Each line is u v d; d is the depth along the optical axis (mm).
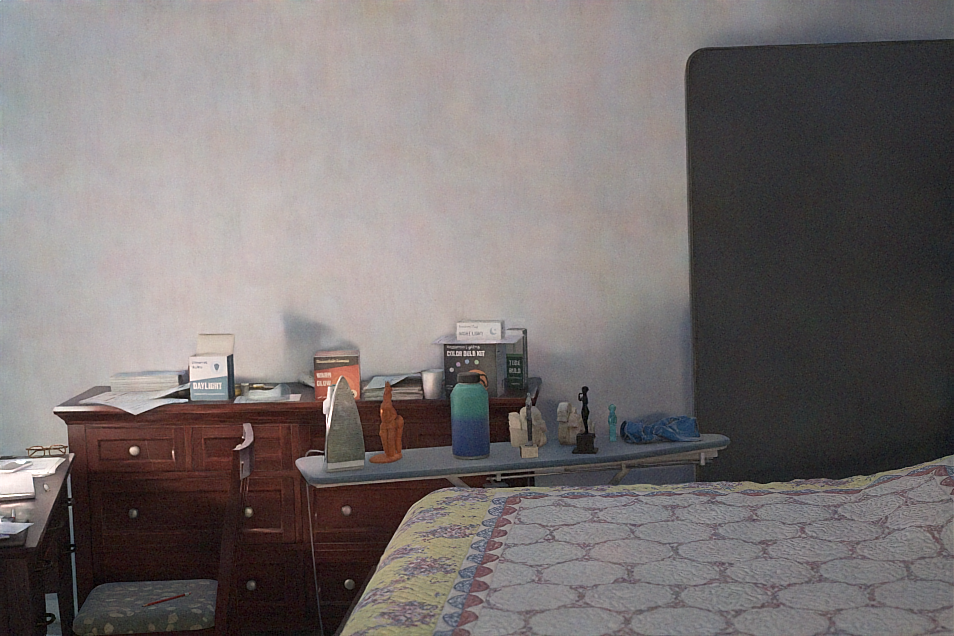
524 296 6478
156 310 6593
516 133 6416
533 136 6412
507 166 6431
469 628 3592
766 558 4065
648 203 6405
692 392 6180
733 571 3969
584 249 6442
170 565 6220
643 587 3874
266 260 6540
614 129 6386
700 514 4556
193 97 6495
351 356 6074
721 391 6080
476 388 5546
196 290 6573
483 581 3956
